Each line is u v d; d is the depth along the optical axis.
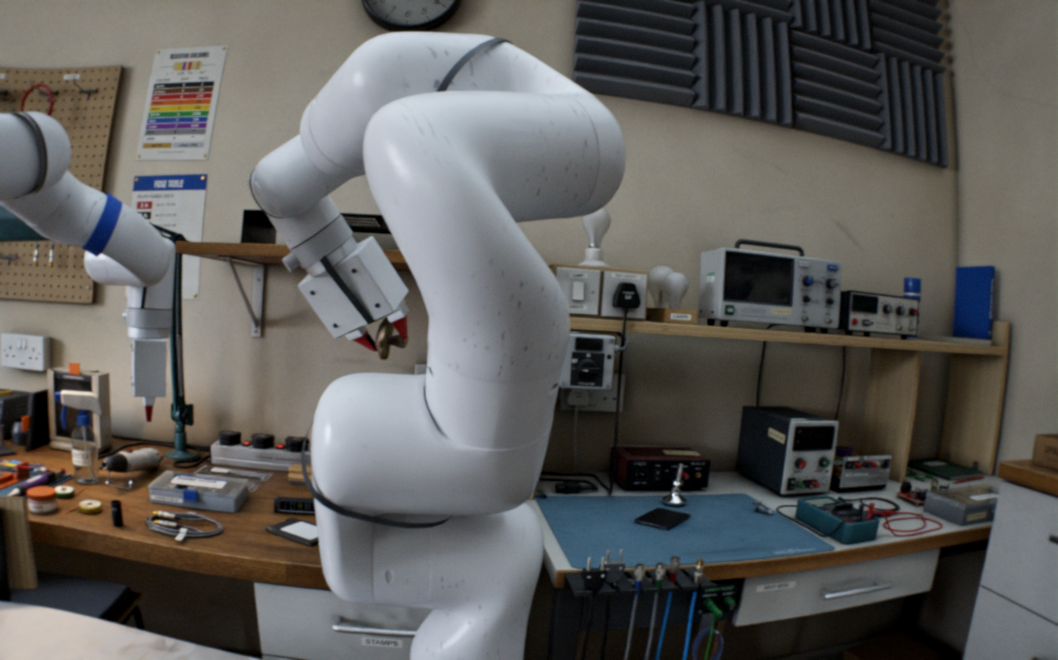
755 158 1.554
